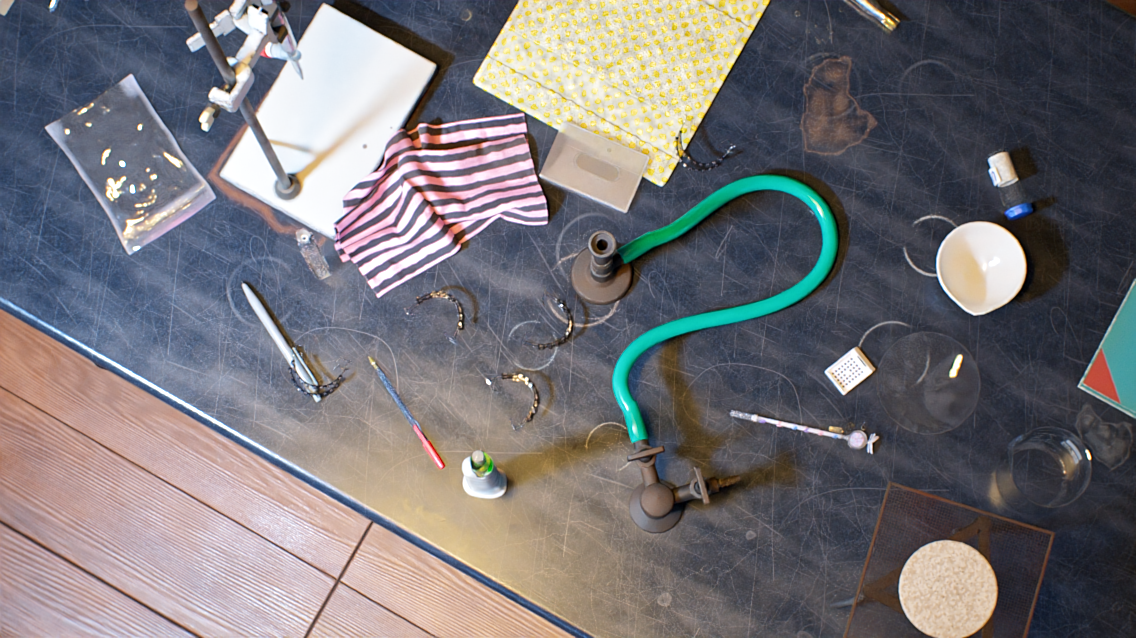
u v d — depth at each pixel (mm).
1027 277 2333
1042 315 2326
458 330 2327
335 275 2340
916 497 2296
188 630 3089
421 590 3093
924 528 2085
